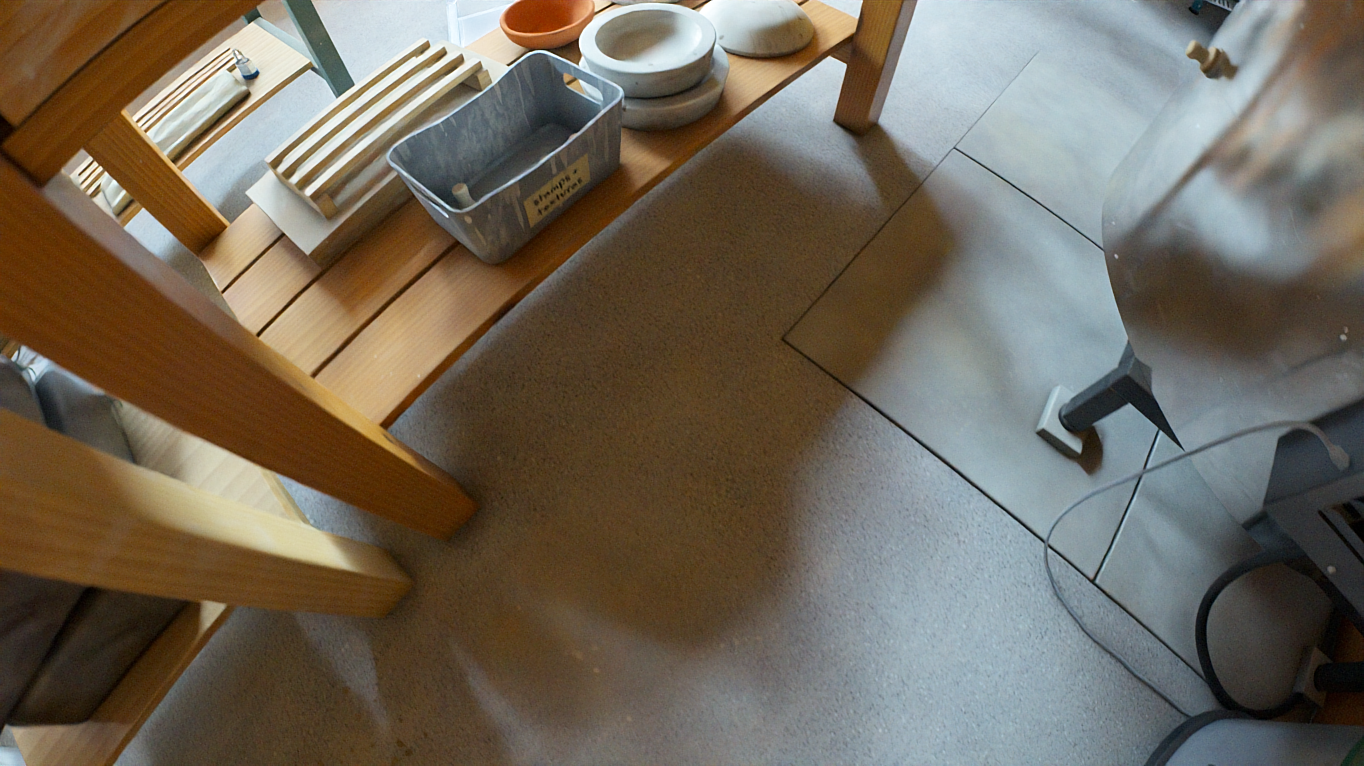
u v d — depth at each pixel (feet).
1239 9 1.322
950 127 3.378
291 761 1.946
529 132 2.363
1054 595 2.257
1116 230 2.106
